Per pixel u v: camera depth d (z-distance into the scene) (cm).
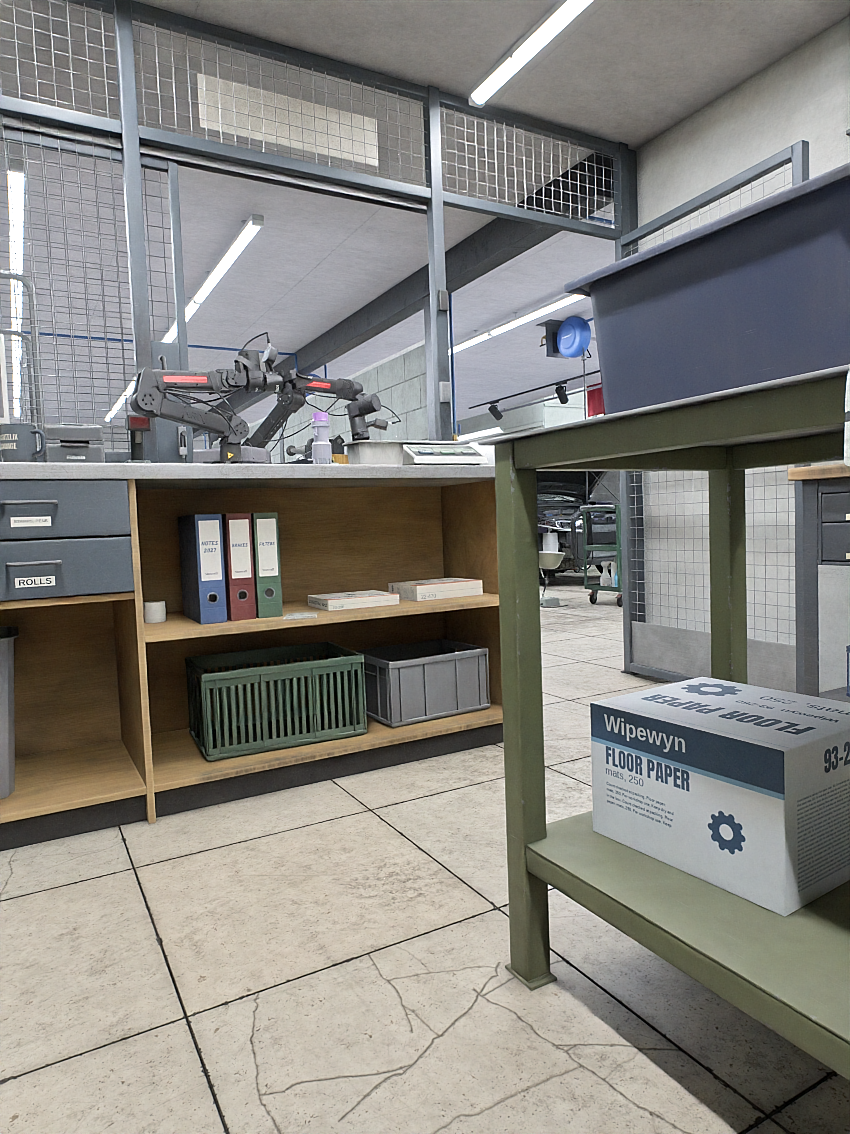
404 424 535.9
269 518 220.8
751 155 294.7
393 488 285.2
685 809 107.0
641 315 107.6
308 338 671.7
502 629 120.3
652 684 331.1
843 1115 92.6
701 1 248.2
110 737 238.2
